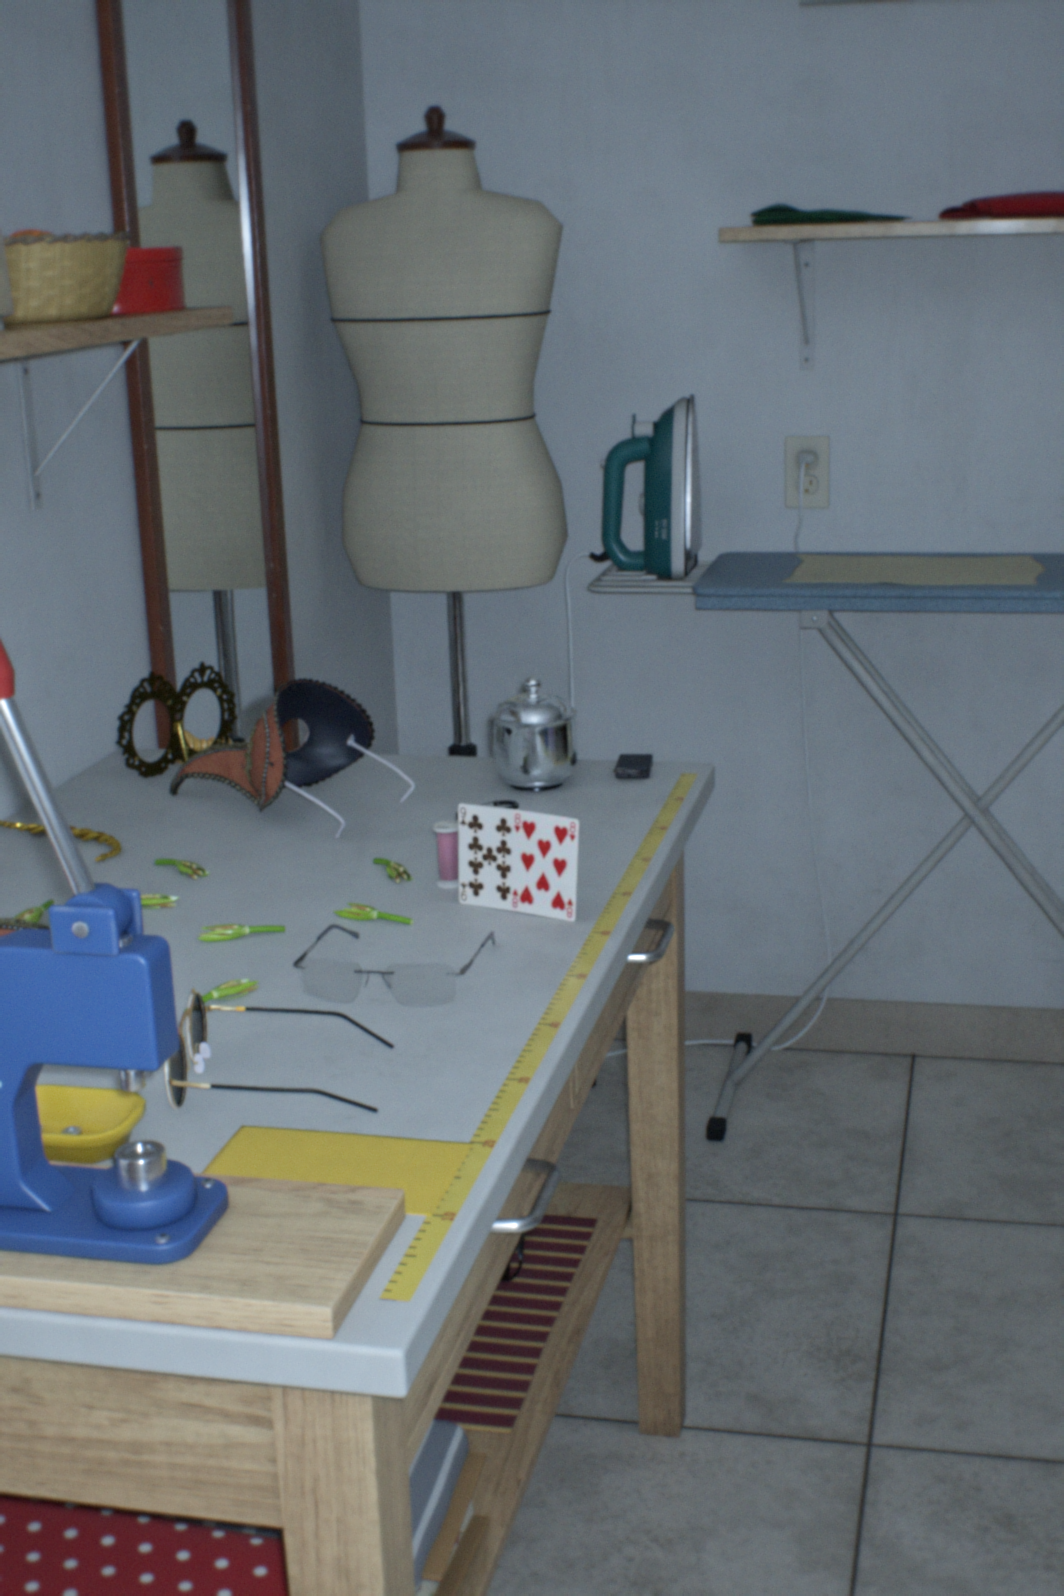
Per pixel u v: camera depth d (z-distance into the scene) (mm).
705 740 3302
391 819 1995
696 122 3029
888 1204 2851
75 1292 1085
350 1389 1057
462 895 1737
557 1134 1586
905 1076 3275
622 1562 2102
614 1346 2515
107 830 1993
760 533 3185
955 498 3101
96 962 1084
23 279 1789
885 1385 2406
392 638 3374
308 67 2876
